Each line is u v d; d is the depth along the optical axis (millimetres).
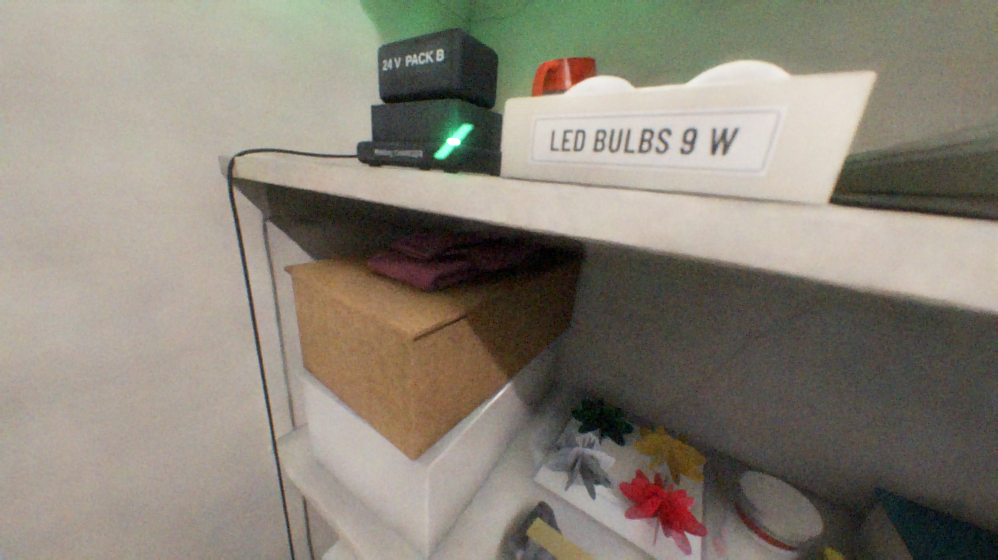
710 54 367
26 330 235
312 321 321
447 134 257
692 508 362
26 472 250
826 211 79
